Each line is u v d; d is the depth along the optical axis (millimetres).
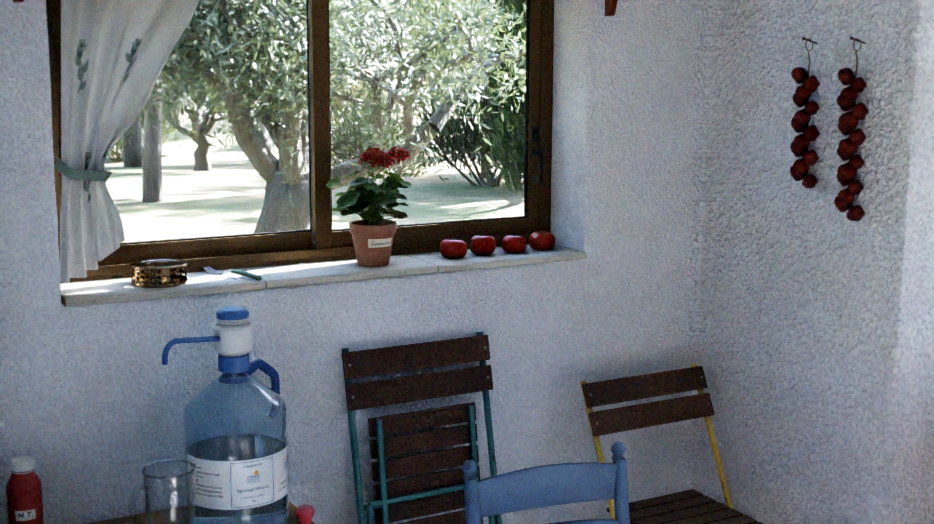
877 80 3005
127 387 2849
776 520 3448
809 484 3323
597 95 3373
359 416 3160
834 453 3232
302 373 3063
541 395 3437
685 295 3641
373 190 3114
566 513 3543
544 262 3348
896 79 2954
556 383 3454
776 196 3346
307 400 3081
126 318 2823
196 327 2908
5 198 2651
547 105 3502
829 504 3263
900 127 2954
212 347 2935
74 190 2769
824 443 3261
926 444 3127
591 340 3493
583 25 3346
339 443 3144
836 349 3197
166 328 2873
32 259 2699
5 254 2670
